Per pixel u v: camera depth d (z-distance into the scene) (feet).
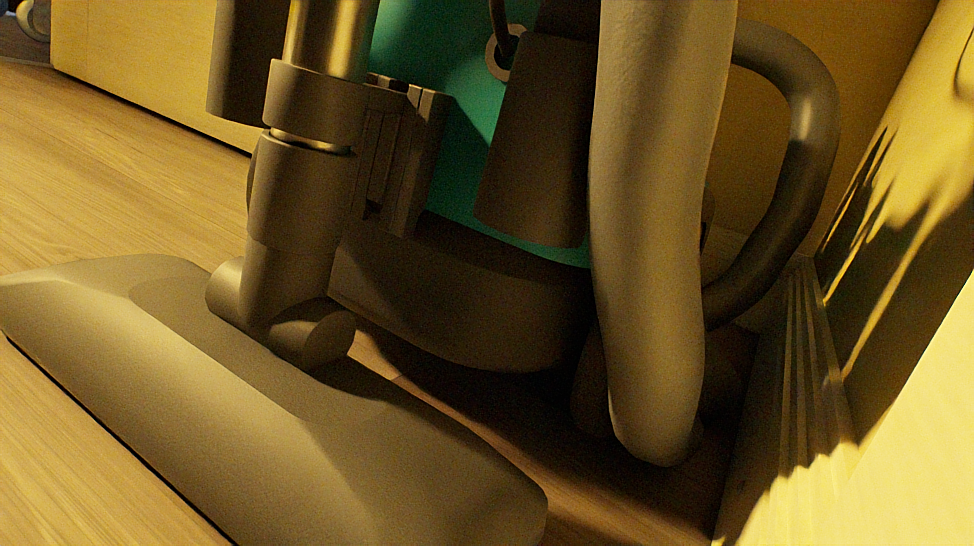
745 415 1.255
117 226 1.417
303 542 0.566
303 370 0.745
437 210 0.894
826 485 0.526
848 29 1.852
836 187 1.935
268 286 0.738
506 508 0.667
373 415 0.695
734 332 2.018
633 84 0.505
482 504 0.645
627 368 0.668
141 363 0.722
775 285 2.032
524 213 0.659
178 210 1.650
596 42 0.608
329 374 0.756
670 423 0.722
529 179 0.648
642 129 0.518
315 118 0.668
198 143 2.568
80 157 1.881
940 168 0.751
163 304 0.812
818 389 0.772
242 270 0.772
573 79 0.608
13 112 2.199
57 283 0.828
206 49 2.575
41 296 0.822
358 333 1.221
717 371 1.238
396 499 0.591
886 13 1.797
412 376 1.110
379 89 0.786
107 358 0.738
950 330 0.340
